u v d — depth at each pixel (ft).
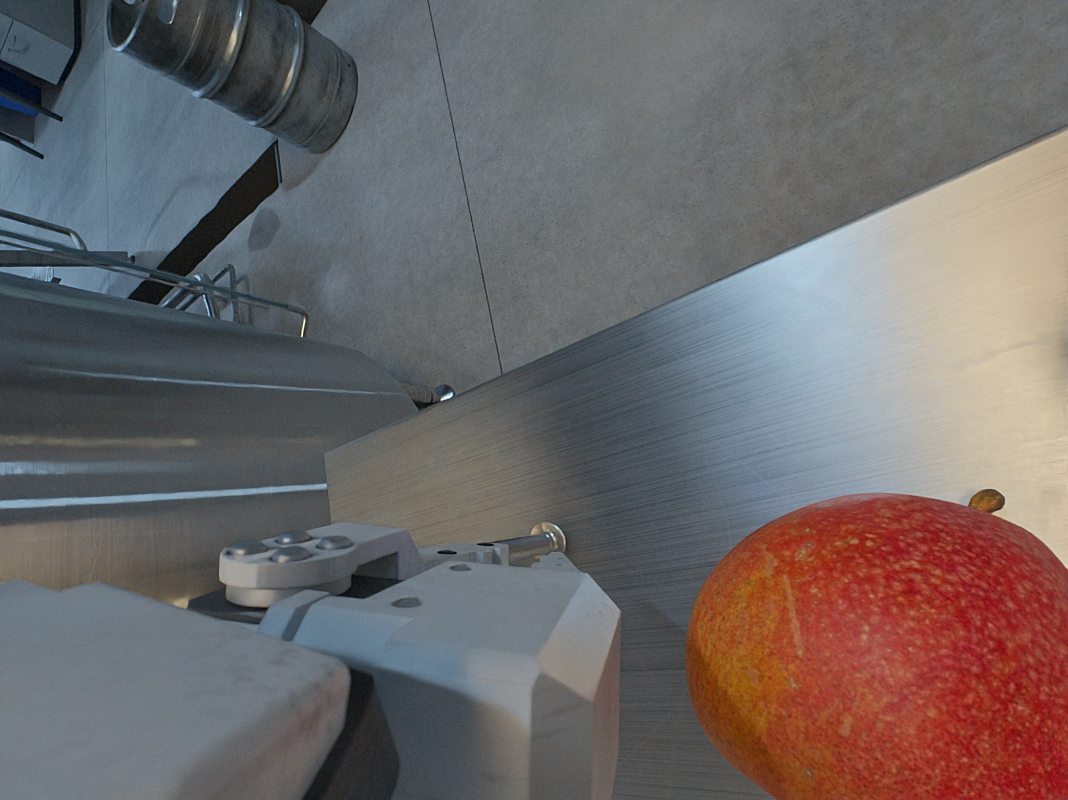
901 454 0.486
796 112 3.292
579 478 0.679
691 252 3.609
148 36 4.712
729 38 3.575
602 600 0.295
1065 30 2.613
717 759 0.557
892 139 2.987
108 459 2.138
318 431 2.998
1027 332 0.444
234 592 0.283
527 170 4.502
